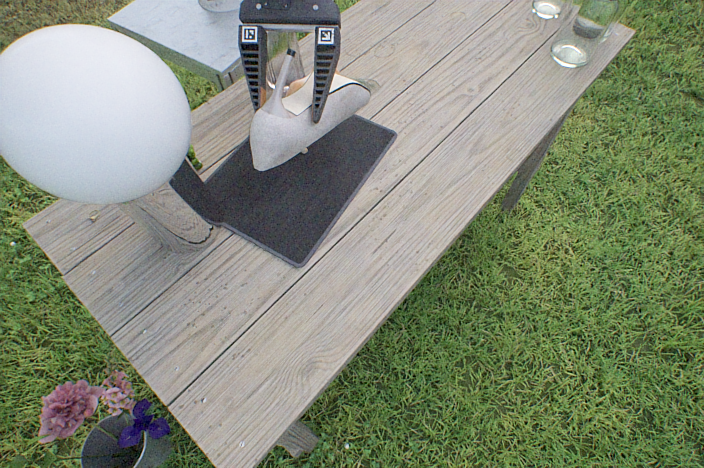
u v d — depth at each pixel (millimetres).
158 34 1038
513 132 830
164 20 1066
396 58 941
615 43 972
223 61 988
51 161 403
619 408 1271
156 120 438
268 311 642
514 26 1003
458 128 835
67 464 1172
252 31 500
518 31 993
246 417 567
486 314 1422
